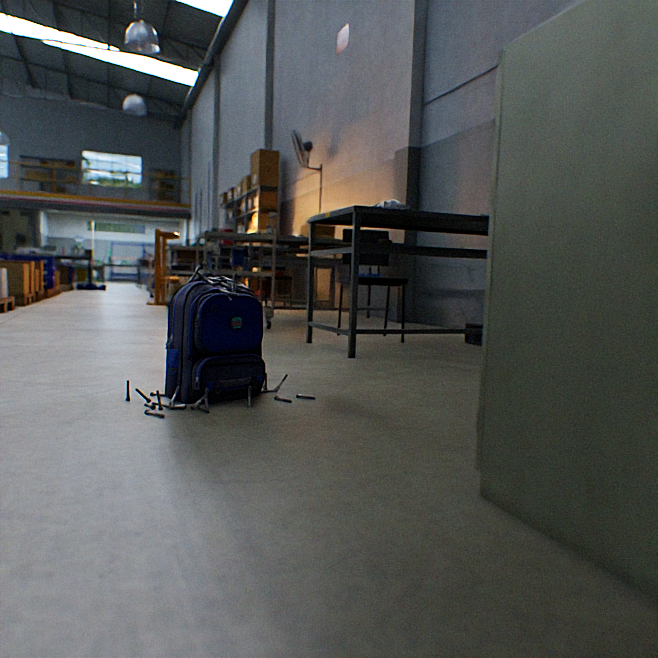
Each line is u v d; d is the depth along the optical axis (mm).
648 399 817
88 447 1427
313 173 9242
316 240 5721
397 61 6587
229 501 1115
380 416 1861
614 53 873
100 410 1814
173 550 909
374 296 7140
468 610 769
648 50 818
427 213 3315
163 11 15125
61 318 5291
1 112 23138
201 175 20032
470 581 845
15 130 23370
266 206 10361
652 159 812
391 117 6723
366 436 1615
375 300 7113
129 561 869
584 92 928
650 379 814
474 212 5208
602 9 894
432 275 5875
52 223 24156
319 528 1007
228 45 15660
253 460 1370
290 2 10407
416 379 2600
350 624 729
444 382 2545
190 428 1637
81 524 991
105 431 1576
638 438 833
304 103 9665
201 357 1957
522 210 1065
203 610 749
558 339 980
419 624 734
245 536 966
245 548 924
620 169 862
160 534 963
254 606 762
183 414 1799
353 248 3193
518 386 1075
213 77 16975
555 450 986
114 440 1495
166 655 658
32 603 751
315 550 925
